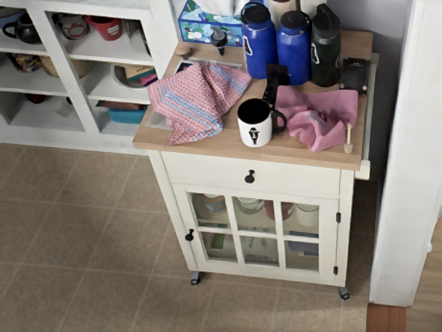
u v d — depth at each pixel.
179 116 1.441
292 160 1.406
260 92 1.544
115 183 2.274
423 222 1.568
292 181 1.514
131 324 1.913
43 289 1.983
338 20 1.443
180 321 1.923
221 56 1.634
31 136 2.364
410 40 1.096
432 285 2.043
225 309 1.954
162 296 1.977
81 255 2.068
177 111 1.450
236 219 1.707
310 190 1.538
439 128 1.269
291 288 2.012
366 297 2.002
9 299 1.959
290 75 1.532
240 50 1.655
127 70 2.142
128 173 2.308
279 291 2.003
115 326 1.907
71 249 2.082
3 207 2.189
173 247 2.099
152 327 1.908
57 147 2.383
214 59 1.625
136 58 1.986
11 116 2.324
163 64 1.948
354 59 1.618
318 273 1.906
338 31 1.444
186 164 1.502
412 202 1.501
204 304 1.963
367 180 2.327
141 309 1.946
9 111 2.335
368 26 1.738
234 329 1.912
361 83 1.554
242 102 1.396
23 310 1.935
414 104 1.219
